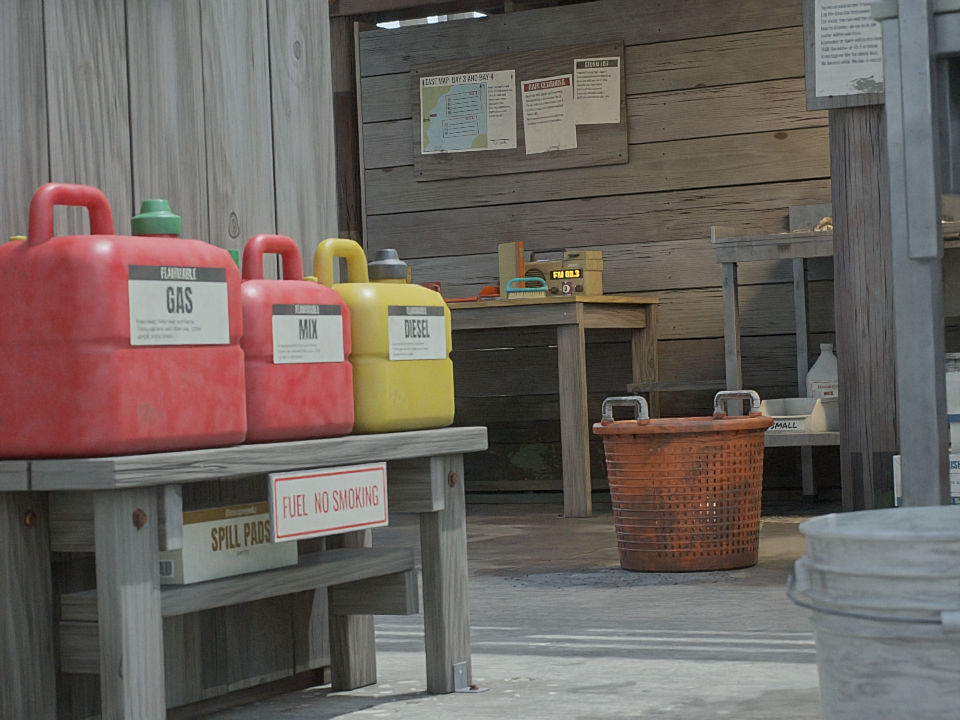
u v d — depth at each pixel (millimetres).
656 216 8212
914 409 2176
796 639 4023
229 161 3497
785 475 7982
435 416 3535
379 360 3397
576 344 7577
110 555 2798
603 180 8314
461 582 3566
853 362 5480
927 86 2142
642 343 8126
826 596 1813
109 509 2798
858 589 1780
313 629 3652
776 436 7196
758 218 8020
